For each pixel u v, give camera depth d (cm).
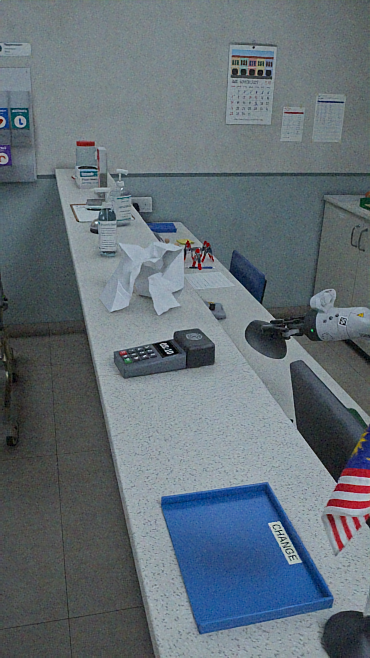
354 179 384.6
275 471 82.0
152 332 125.1
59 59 312.6
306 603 59.2
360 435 79.7
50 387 315.5
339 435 84.9
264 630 57.8
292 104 353.7
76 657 168.1
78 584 193.4
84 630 176.8
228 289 252.8
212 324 130.1
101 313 134.1
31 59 309.3
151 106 334.7
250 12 325.6
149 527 71.0
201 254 290.1
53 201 343.9
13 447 263.8
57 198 343.8
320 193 383.0
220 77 336.9
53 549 207.6
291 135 361.7
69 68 315.7
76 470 250.1
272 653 55.4
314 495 77.4
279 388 173.4
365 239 339.7
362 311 120.3
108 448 265.8
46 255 356.5
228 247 383.4
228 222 376.1
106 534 215.5
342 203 360.1
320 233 395.3
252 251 388.8
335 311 124.3
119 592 190.9
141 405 97.4
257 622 58.4
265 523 71.7
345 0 334.8
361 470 45.9
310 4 331.3
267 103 349.4
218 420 93.9
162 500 74.0
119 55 319.0
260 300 254.7
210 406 97.8
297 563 65.7
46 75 314.4
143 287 144.1
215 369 110.2
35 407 296.1
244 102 345.9
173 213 364.8
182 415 94.9
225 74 336.9
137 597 189.3
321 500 76.5
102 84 323.3
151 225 346.8
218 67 334.3
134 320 130.8
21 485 239.6
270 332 135.6
